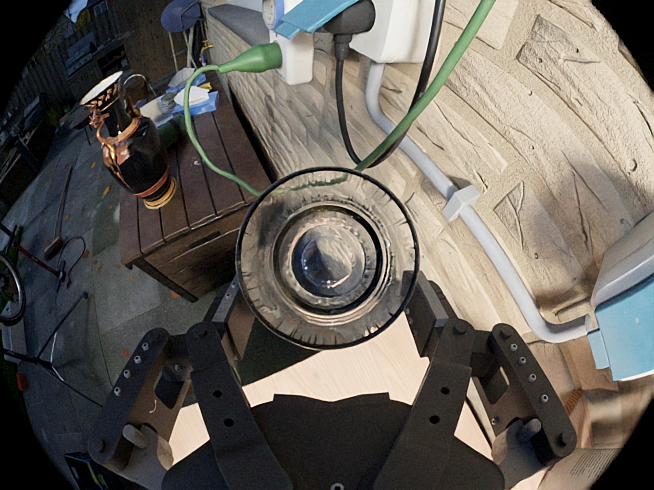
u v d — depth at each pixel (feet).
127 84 8.169
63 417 1.869
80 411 2.196
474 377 0.249
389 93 0.786
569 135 0.302
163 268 2.628
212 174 2.589
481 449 0.813
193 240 2.567
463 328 0.238
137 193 1.963
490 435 0.917
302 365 1.030
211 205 2.397
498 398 0.205
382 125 0.790
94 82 8.262
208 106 3.098
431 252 0.996
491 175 0.582
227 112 3.170
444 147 0.697
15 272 1.616
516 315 0.645
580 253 0.377
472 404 1.044
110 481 1.395
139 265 2.289
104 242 4.092
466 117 0.565
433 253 0.986
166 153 2.050
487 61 0.394
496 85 0.417
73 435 1.751
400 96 0.748
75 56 5.381
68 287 3.437
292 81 0.803
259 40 1.307
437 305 0.290
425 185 0.863
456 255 0.853
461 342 0.226
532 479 0.242
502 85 0.402
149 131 1.667
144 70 6.758
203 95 3.035
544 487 0.197
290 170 2.565
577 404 0.332
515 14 0.238
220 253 3.084
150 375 0.178
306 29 0.391
